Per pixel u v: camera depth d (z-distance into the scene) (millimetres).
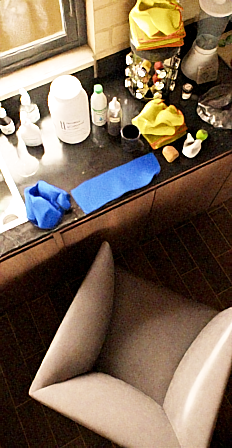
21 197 1464
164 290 1797
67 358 1427
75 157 1541
